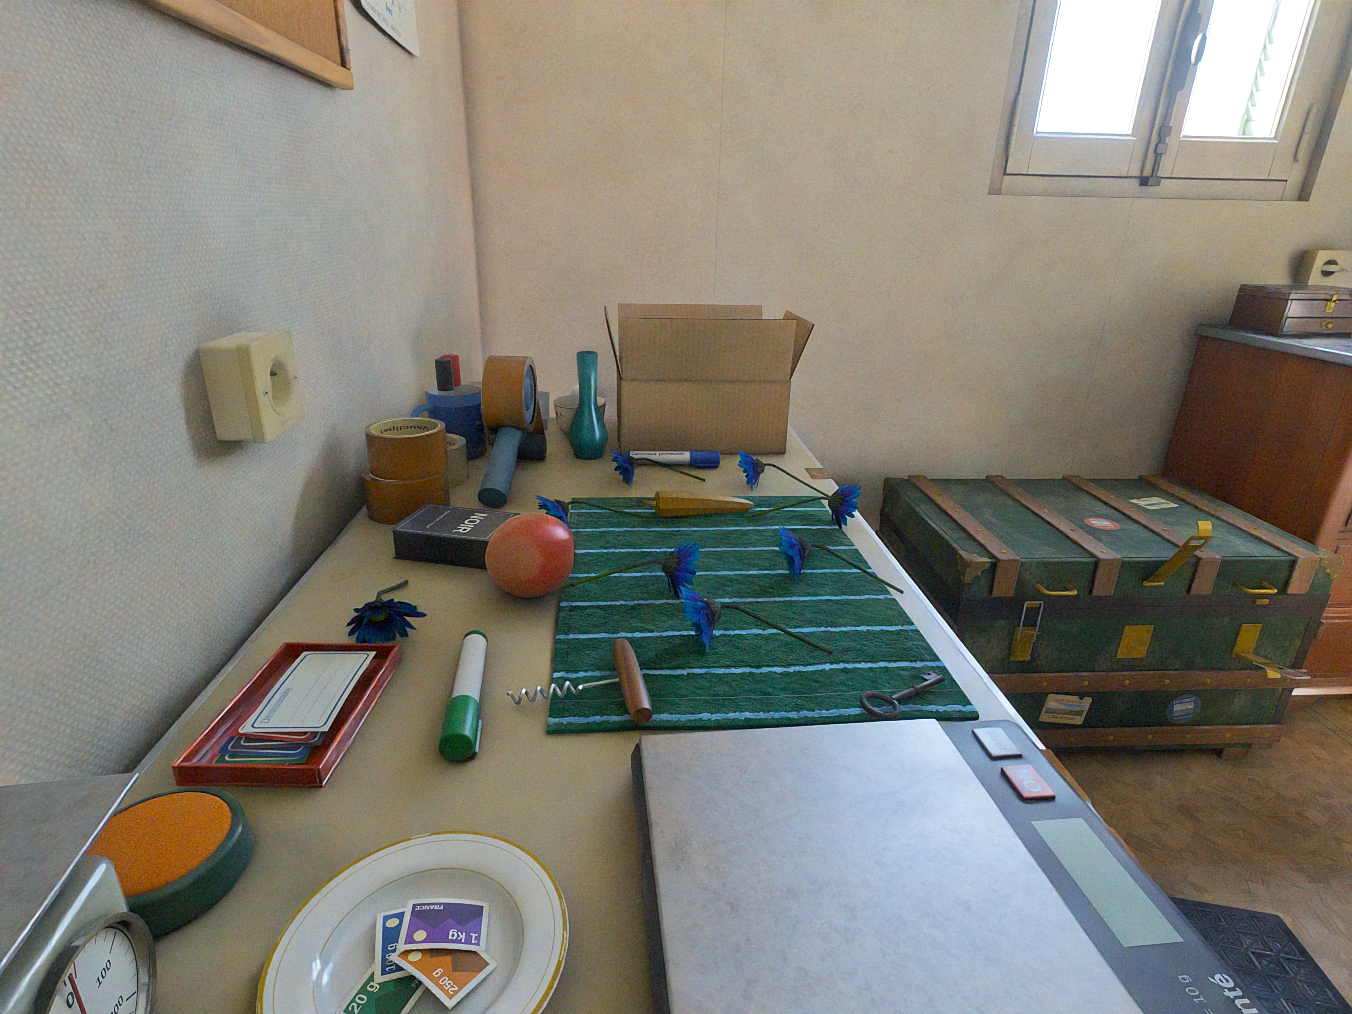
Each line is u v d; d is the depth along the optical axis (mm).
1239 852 1410
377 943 355
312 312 810
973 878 371
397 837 428
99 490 480
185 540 573
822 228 1770
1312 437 1603
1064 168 1783
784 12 1605
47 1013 252
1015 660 1510
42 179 435
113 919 290
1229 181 1825
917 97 1682
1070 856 391
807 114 1679
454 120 1514
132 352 513
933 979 321
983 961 330
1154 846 1417
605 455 1101
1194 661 1544
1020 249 1820
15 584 414
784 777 433
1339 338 1701
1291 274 1889
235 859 393
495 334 1807
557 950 347
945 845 389
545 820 442
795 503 858
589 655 599
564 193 1704
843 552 795
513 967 346
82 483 465
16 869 259
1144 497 1777
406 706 539
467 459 1057
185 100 578
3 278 408
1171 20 1685
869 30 1628
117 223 499
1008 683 1523
